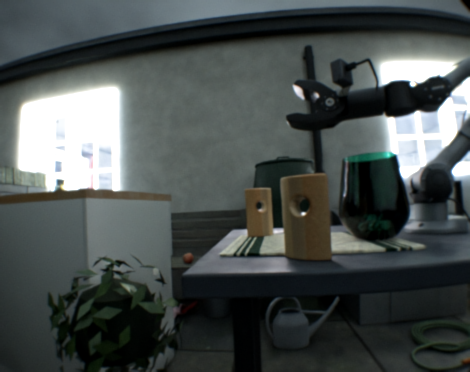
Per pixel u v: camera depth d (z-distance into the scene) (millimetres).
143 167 2480
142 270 1178
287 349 1414
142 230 1201
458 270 247
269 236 563
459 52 2174
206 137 2422
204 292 277
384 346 1333
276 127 2351
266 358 1342
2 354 991
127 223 1095
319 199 316
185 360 1355
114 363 483
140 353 513
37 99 2674
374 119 2252
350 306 1838
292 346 1410
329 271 264
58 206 911
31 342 934
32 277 936
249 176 2357
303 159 1825
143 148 2490
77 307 521
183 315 1994
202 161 2415
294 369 1221
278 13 2404
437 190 446
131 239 1115
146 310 545
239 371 307
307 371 1194
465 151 462
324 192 316
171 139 2461
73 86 2623
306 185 321
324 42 2337
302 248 322
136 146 2499
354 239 444
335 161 2276
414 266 254
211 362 1330
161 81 2504
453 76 469
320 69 2330
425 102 483
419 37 2231
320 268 276
